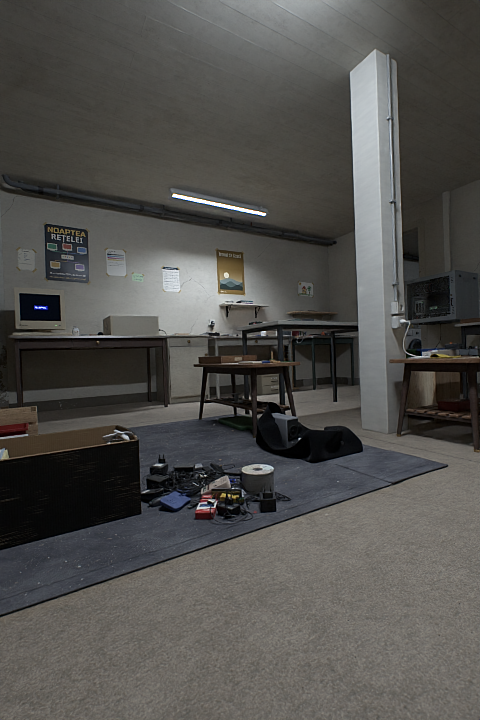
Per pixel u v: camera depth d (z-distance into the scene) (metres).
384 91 2.133
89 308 3.893
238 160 3.248
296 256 5.390
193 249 4.529
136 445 1.126
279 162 3.306
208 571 0.826
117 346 3.405
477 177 3.737
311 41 2.036
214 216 4.523
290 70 2.239
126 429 1.314
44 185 3.577
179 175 3.476
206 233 4.625
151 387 4.233
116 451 1.094
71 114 2.565
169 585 0.780
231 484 1.297
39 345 3.073
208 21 1.892
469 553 0.860
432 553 0.866
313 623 0.655
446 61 2.213
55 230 3.730
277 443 1.830
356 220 2.262
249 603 0.714
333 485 1.316
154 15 1.849
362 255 2.231
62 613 0.705
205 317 4.604
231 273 4.806
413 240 5.813
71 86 2.305
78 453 1.040
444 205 4.060
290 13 1.864
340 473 1.444
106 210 3.995
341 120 2.739
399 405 2.173
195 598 0.735
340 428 1.720
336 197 4.097
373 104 2.121
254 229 4.797
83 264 3.865
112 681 0.552
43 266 3.672
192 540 0.957
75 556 0.899
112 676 0.560
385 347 2.113
